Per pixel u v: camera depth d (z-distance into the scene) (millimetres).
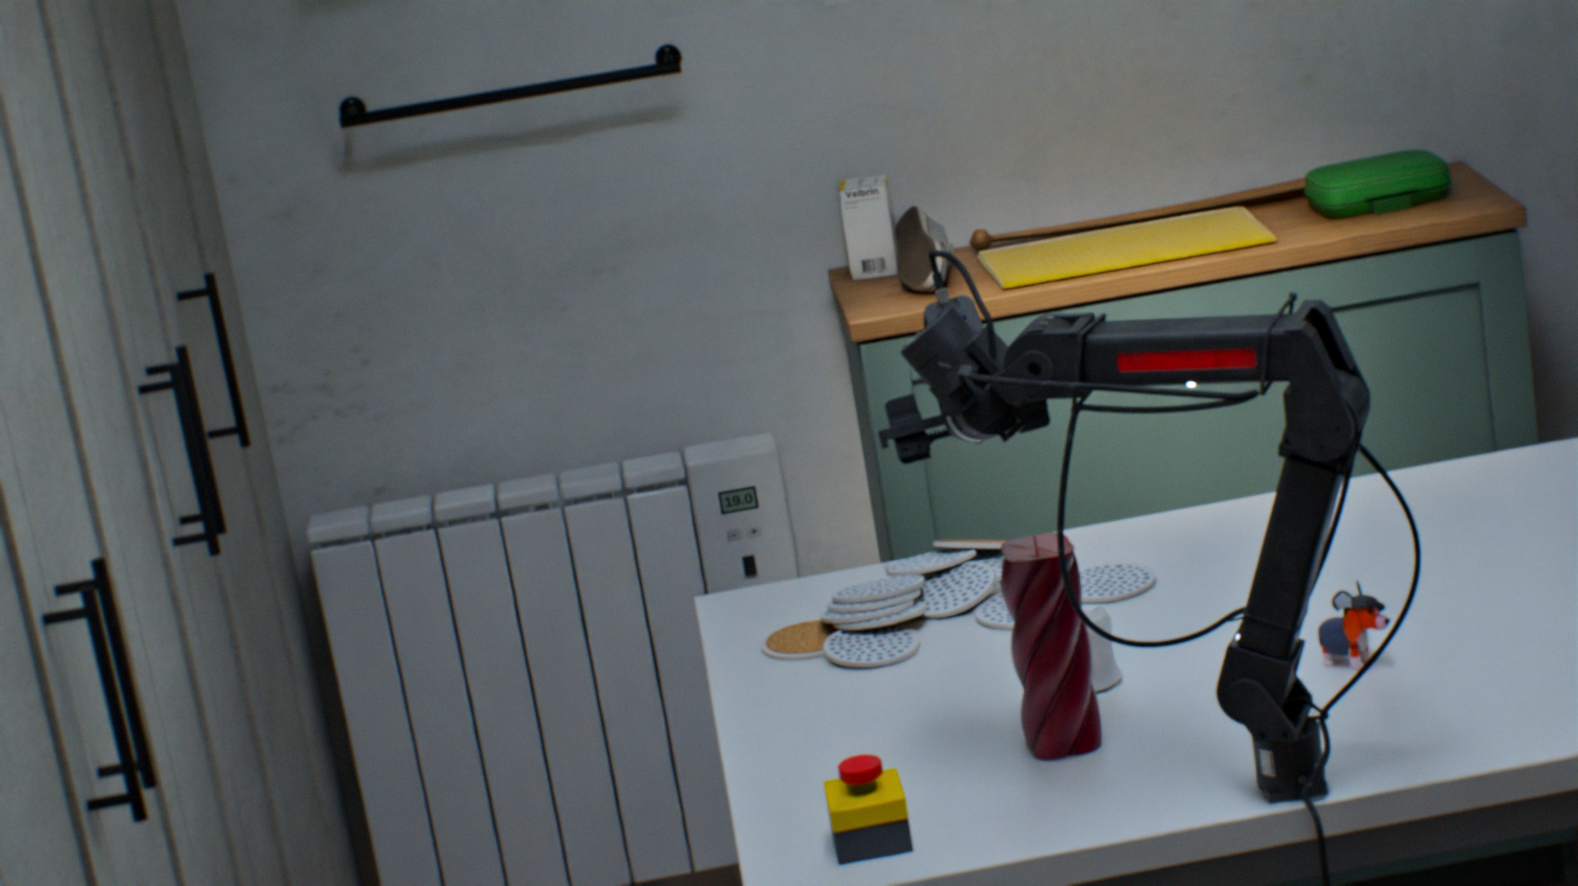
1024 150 4130
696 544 4106
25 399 2650
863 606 3382
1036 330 2800
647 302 4124
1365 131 4178
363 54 3997
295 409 4106
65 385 2814
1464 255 3938
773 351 4161
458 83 4021
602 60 4035
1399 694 3048
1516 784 2864
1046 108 4119
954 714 3159
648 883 4337
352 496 4146
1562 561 3313
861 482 4223
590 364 4137
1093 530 3609
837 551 4244
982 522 3963
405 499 4100
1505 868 4216
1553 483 3539
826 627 3419
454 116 4031
